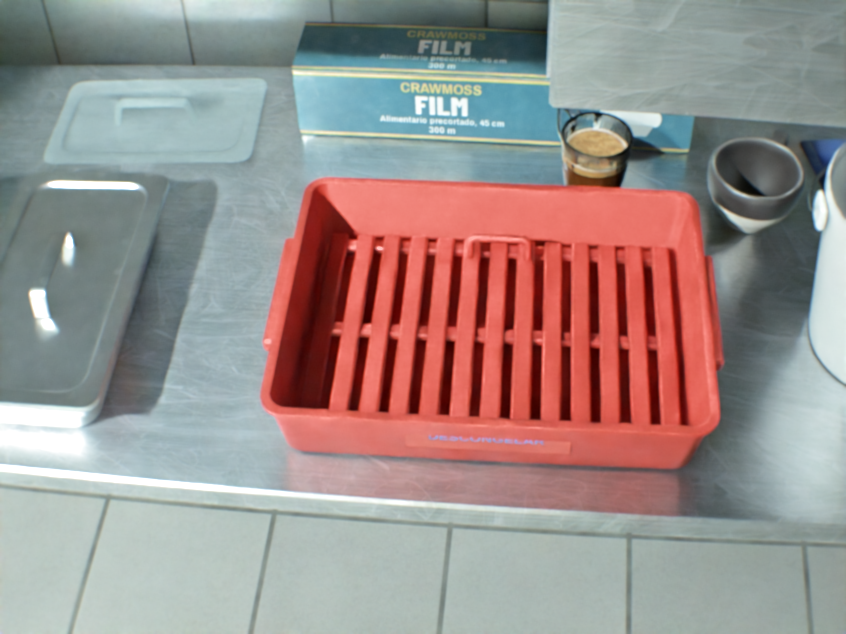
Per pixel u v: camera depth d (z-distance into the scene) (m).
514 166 1.374
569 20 0.634
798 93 0.654
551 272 1.227
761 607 1.233
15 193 1.370
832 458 1.095
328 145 1.407
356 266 1.238
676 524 1.064
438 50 1.362
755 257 1.271
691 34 0.632
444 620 1.237
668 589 1.253
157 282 1.266
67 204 1.260
